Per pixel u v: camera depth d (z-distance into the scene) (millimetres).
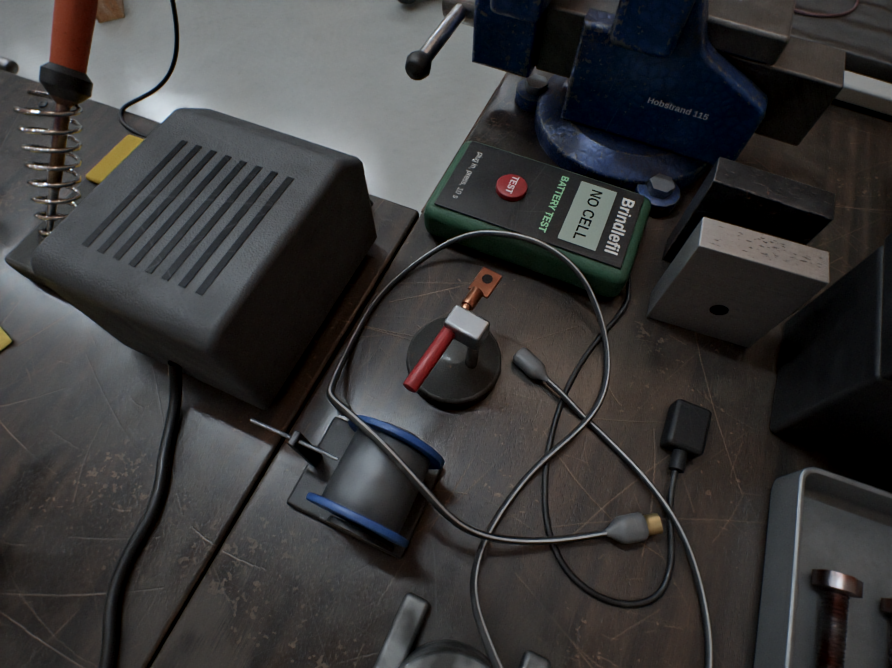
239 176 255
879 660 238
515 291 338
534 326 326
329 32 2049
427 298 334
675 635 246
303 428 293
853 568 258
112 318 244
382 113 1823
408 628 239
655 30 289
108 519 268
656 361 315
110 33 2045
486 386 293
